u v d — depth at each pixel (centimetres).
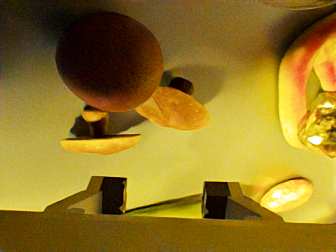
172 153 41.2
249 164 46.8
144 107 32.6
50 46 28.8
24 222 14.4
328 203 60.2
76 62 24.7
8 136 33.4
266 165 48.0
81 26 24.7
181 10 29.9
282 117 40.4
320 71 37.0
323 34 33.5
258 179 49.6
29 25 27.2
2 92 30.3
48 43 28.6
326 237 14.5
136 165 40.9
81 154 37.4
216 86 36.4
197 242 13.9
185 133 39.6
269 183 51.1
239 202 18.1
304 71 35.4
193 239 14.0
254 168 47.7
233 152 44.2
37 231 14.0
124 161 39.9
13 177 36.9
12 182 37.3
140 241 13.8
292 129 41.2
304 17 33.8
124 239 13.8
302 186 51.4
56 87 31.4
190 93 33.5
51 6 26.8
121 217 15.1
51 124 33.8
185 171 44.0
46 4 26.6
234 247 13.7
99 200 18.5
